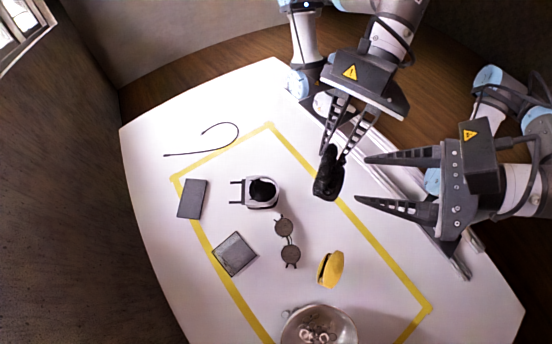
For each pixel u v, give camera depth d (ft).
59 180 1.754
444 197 0.605
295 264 1.406
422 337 1.054
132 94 6.424
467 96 6.657
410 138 5.132
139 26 5.519
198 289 1.336
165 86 6.520
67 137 2.279
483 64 9.410
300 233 1.588
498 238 3.385
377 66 0.532
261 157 1.984
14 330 0.434
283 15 9.145
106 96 5.045
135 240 2.949
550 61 5.581
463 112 5.981
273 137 2.119
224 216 1.664
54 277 1.044
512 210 0.366
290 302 1.300
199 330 1.163
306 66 1.452
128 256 2.463
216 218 1.654
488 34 8.857
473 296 1.154
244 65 7.029
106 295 1.552
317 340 1.094
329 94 1.911
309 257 1.483
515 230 3.414
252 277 1.402
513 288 2.615
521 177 0.379
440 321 1.099
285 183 1.832
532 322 1.966
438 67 7.858
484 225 3.626
